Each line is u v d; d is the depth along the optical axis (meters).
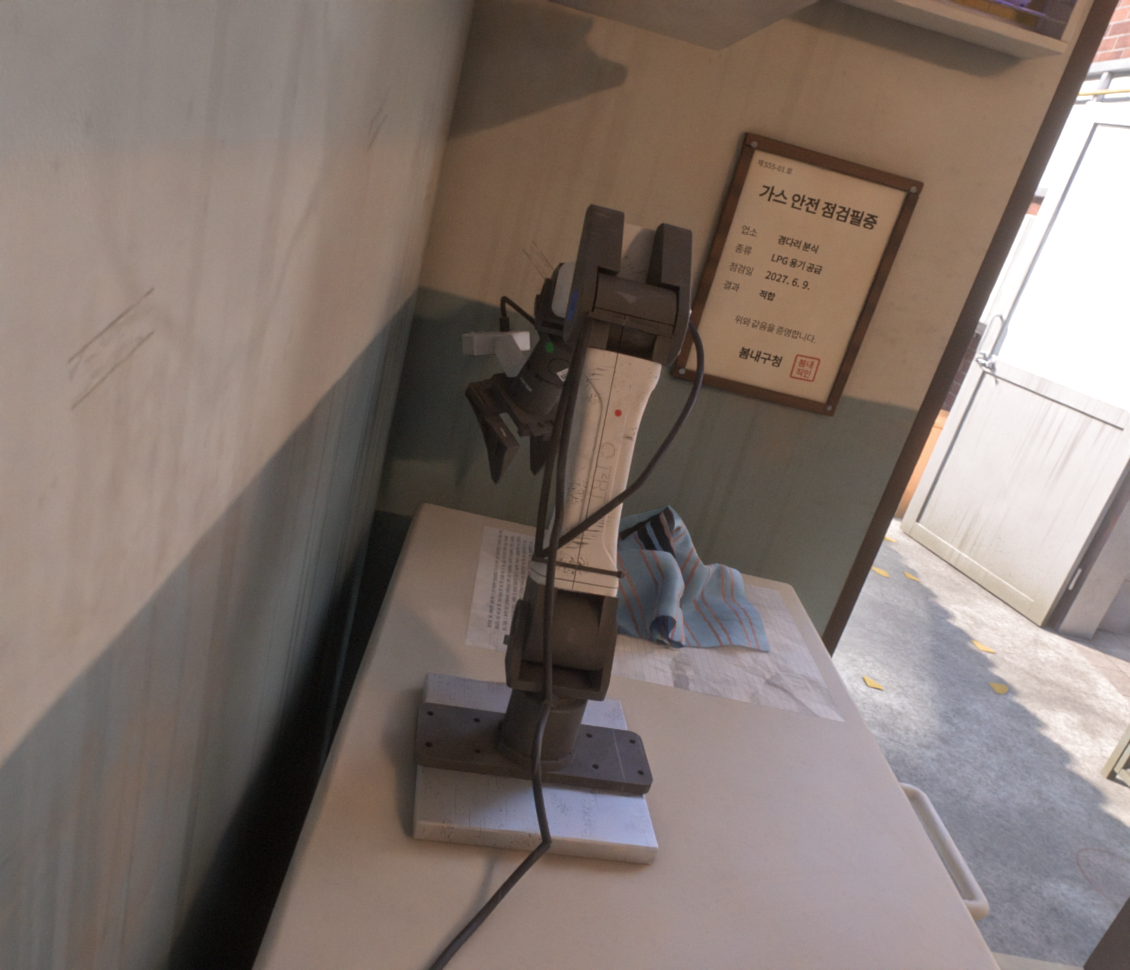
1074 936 1.977
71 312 0.251
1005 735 2.742
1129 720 3.064
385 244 0.796
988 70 1.083
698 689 0.935
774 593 1.213
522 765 0.706
